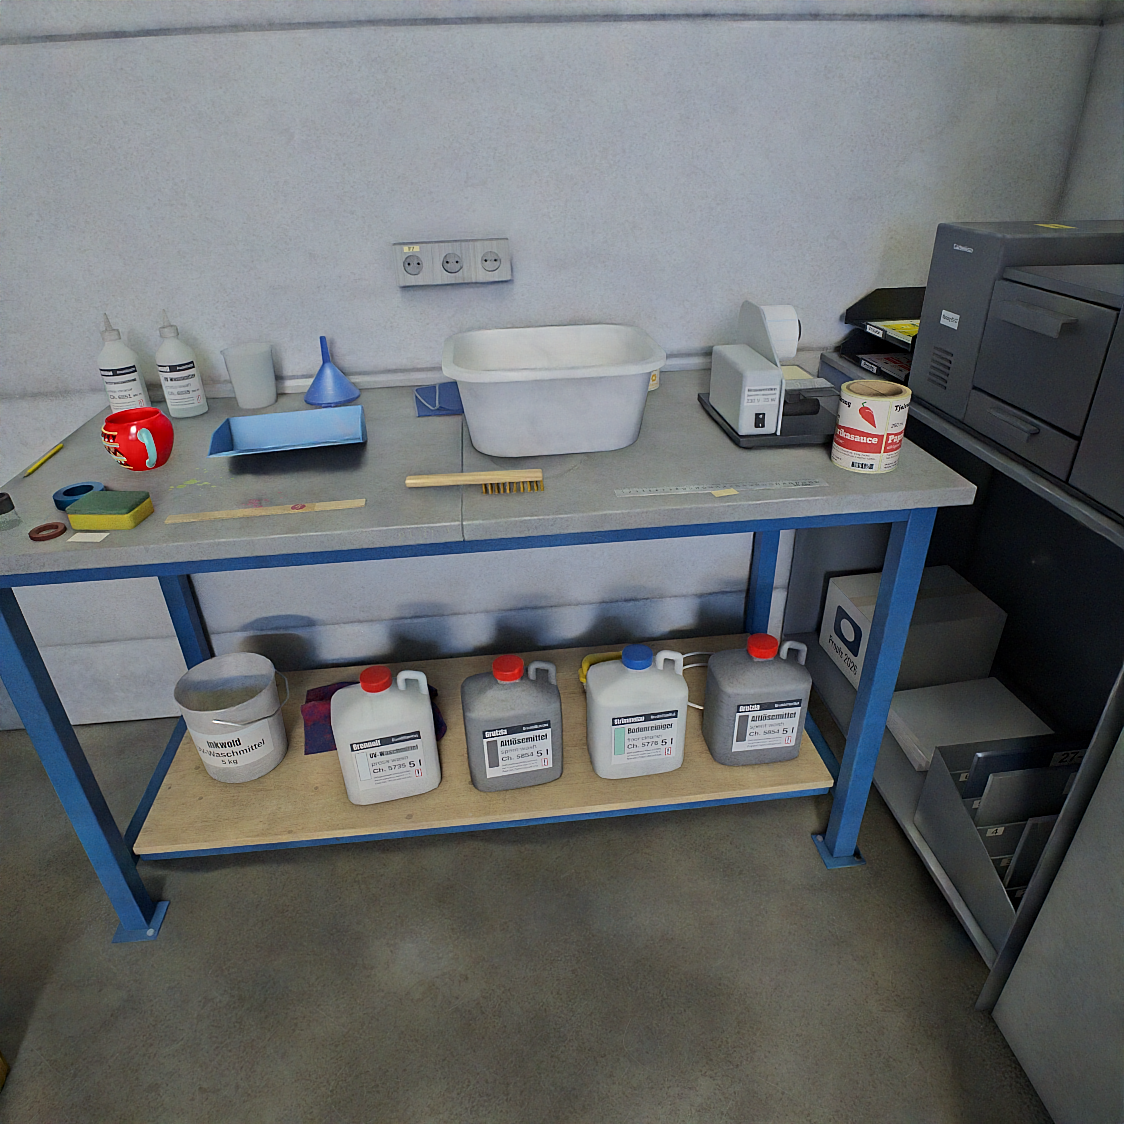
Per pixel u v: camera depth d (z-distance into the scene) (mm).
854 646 1828
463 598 1916
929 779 1411
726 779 1525
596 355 1435
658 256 1567
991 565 1916
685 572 1948
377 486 1160
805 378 1247
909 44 1421
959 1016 1263
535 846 1610
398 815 1467
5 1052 1245
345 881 1543
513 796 1502
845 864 1538
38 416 1588
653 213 1525
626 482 1146
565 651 1922
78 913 1484
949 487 1101
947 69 1449
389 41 1337
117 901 1399
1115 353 908
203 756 1527
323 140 1402
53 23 1268
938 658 1785
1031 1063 1163
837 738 1868
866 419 1118
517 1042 1253
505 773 1491
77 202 1405
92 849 1329
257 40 1315
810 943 1394
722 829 1634
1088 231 1116
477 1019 1289
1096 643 1583
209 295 1511
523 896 1502
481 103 1400
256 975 1366
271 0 1289
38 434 1606
